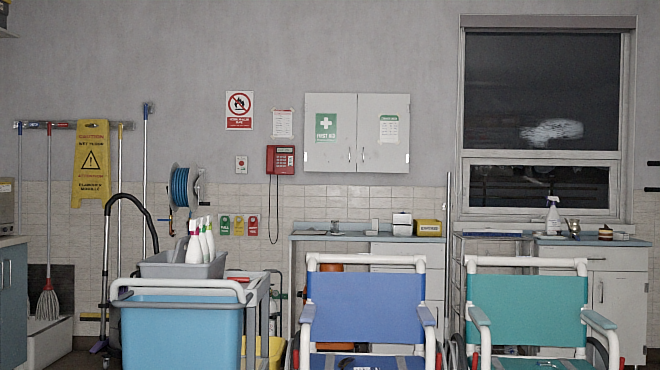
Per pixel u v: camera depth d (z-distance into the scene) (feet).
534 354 13.882
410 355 9.351
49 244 15.067
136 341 7.018
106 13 15.232
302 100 15.154
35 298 15.413
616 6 14.903
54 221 15.372
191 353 7.008
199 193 14.584
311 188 15.184
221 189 15.243
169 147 15.267
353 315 9.365
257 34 15.146
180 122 15.245
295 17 15.112
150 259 8.170
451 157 15.090
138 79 15.248
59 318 15.280
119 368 14.027
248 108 15.172
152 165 15.288
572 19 14.912
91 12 15.241
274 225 15.230
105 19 15.236
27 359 13.408
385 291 9.328
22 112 15.343
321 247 15.212
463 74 15.388
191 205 14.362
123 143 15.294
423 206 15.122
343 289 9.355
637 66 14.923
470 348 9.353
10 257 12.535
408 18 15.041
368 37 15.077
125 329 7.023
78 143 15.035
